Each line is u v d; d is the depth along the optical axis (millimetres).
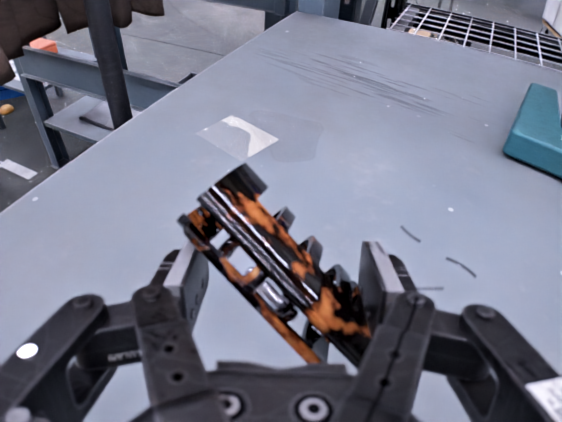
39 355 90
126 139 382
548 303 259
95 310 107
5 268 264
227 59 526
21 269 265
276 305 133
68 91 2223
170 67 2475
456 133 413
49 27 620
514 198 339
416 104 455
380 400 74
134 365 220
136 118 411
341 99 455
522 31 1108
